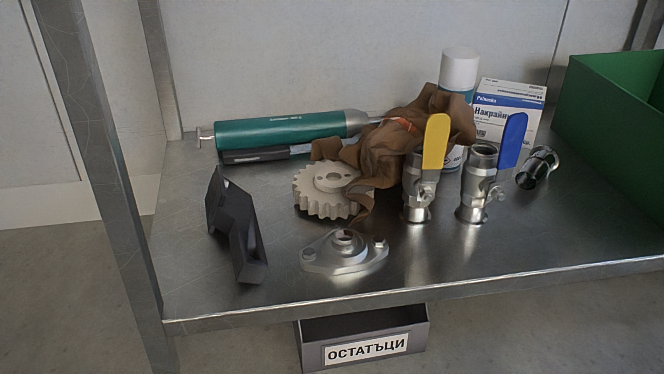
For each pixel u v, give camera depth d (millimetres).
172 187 842
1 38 864
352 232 694
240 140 911
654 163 755
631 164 802
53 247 1019
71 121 453
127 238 536
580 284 937
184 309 628
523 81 1091
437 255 708
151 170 1059
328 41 966
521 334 844
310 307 647
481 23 998
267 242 730
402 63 1018
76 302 900
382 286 660
